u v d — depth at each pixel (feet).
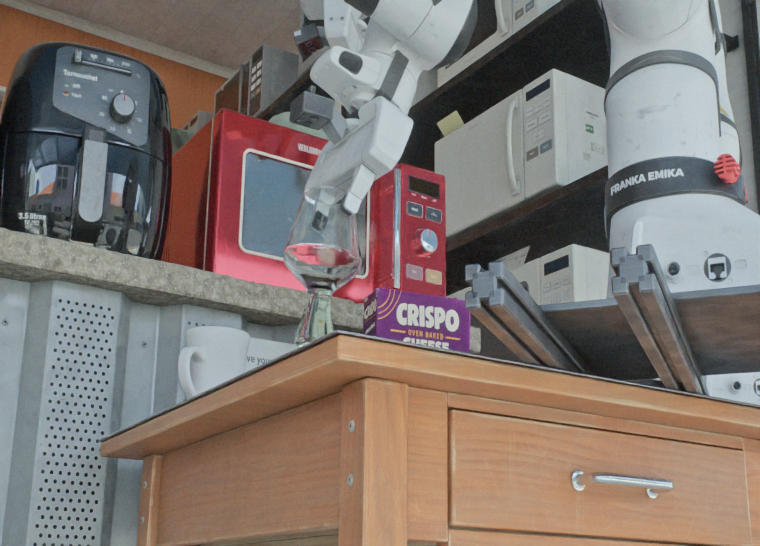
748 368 3.383
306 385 2.882
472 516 2.869
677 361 2.837
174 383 4.809
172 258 5.788
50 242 4.457
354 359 2.582
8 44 18.480
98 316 4.645
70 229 4.824
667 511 3.292
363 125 3.911
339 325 5.255
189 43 20.019
